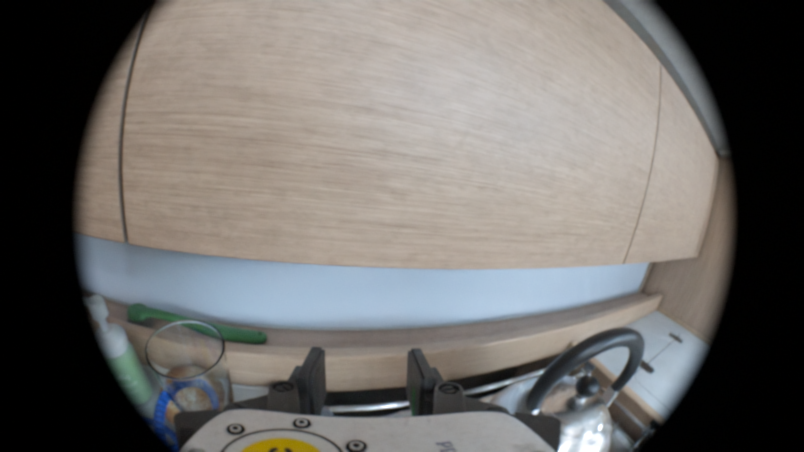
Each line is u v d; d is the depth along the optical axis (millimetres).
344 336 412
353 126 175
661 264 698
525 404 207
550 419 76
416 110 183
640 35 251
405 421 66
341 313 419
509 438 53
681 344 467
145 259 296
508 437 54
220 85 140
